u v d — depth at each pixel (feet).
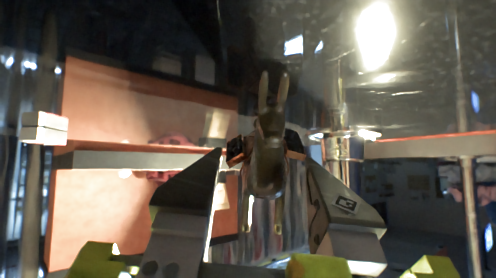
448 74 0.378
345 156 0.924
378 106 0.568
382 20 0.242
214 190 0.452
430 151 2.599
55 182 3.346
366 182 26.361
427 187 26.919
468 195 2.640
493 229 23.085
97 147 2.644
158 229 0.362
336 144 0.937
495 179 4.465
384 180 29.577
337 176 0.942
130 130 0.911
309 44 0.288
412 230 26.941
